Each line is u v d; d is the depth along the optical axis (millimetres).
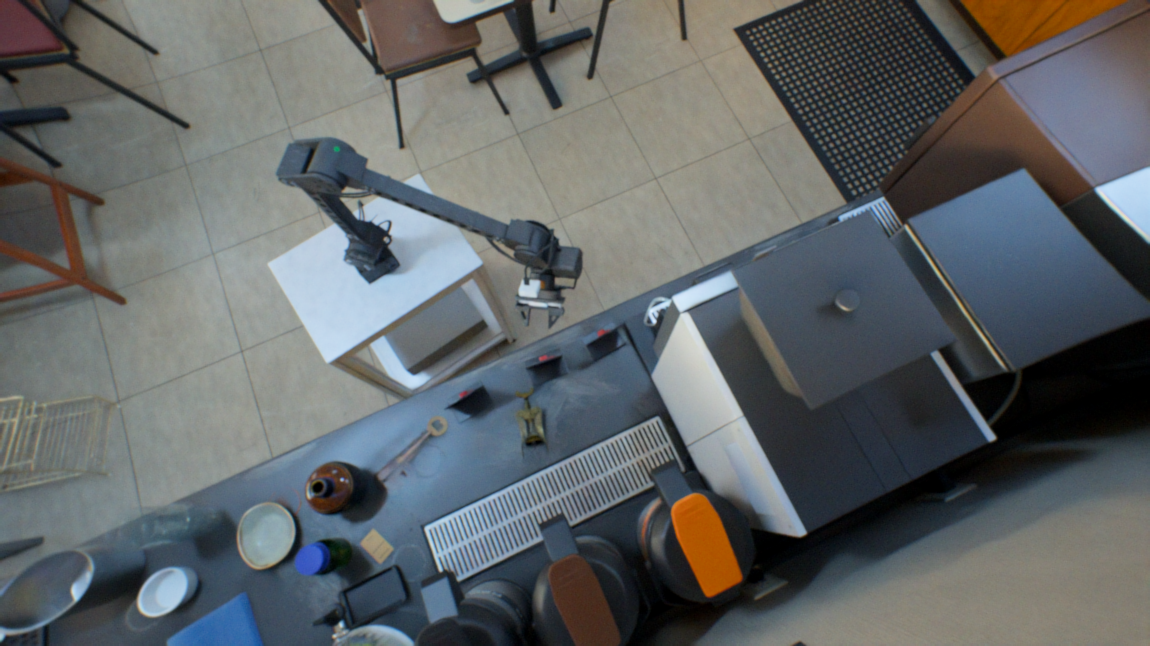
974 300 825
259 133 2692
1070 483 946
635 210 2561
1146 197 867
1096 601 617
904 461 857
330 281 1609
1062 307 821
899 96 2707
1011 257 843
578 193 2588
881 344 770
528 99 2734
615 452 1358
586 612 852
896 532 1073
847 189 2571
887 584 849
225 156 2658
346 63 2802
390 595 1285
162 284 2480
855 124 2667
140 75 2783
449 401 1405
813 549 1227
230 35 2852
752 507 1009
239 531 1304
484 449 1377
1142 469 914
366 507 1342
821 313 783
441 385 1423
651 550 919
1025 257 843
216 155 2660
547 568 910
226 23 2872
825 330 777
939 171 1107
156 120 2714
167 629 1279
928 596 752
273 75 2785
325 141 1084
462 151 2656
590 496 1330
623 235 2527
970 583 738
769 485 860
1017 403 1398
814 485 848
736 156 2634
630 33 2838
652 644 1104
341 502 1235
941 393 885
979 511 982
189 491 2234
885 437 867
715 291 938
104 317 2440
